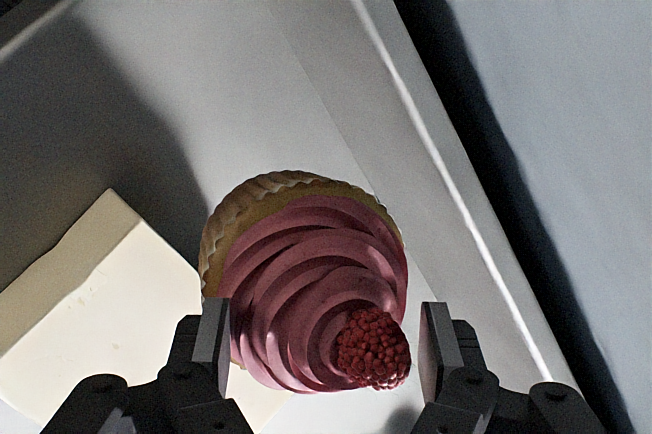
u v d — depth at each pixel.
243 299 0.269
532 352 0.356
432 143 0.294
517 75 0.310
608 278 0.364
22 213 0.307
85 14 0.296
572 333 0.440
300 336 0.257
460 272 0.357
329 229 0.271
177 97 0.321
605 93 0.275
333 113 0.347
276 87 0.340
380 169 0.349
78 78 0.301
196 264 0.349
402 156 0.318
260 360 0.274
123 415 0.220
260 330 0.265
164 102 0.320
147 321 0.310
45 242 0.315
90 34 0.299
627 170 0.295
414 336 0.420
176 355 0.245
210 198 0.342
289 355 0.263
